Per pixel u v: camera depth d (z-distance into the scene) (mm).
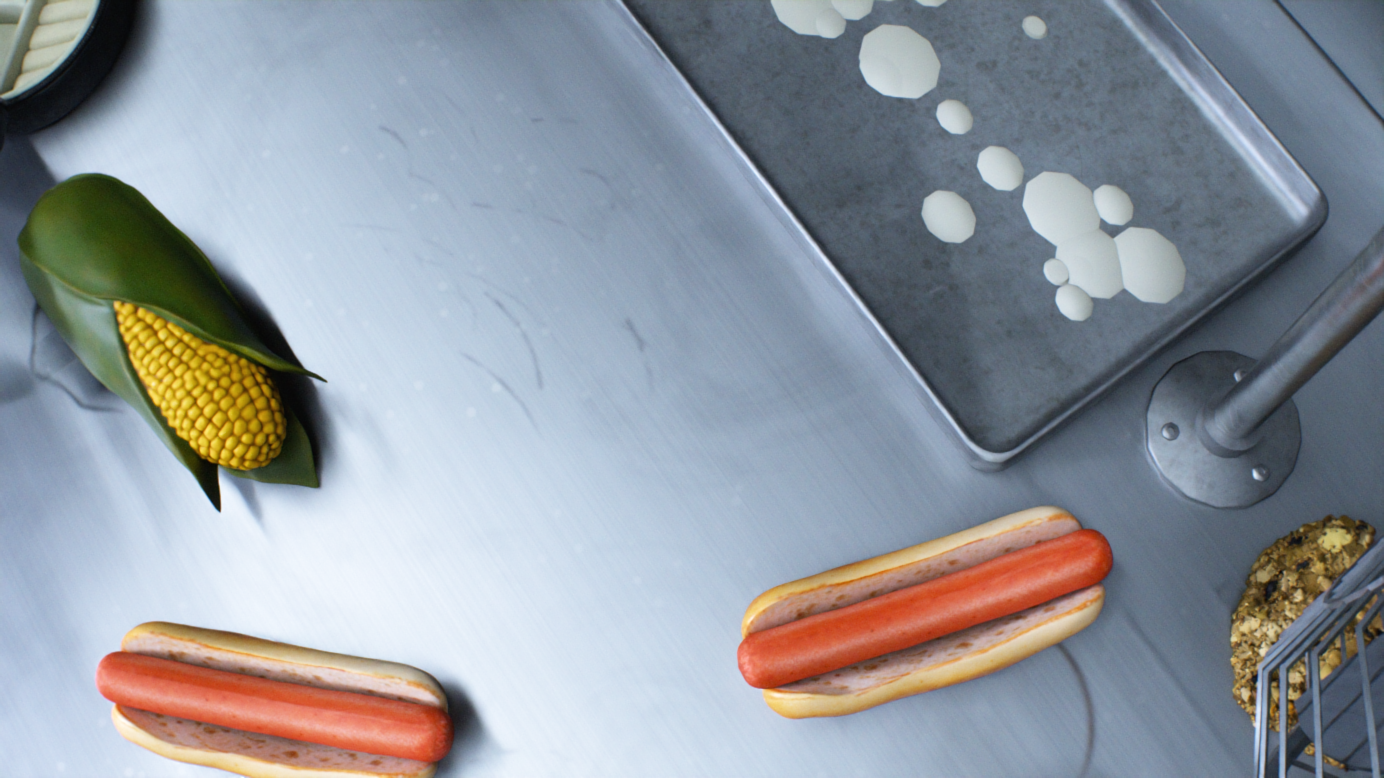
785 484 544
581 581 539
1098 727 516
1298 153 567
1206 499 530
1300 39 580
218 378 511
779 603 497
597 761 522
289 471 546
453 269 572
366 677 503
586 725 526
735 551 539
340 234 578
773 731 522
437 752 492
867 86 578
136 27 608
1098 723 516
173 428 515
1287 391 464
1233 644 519
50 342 573
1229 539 530
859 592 507
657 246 570
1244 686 510
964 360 548
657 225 572
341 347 566
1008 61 578
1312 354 430
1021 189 564
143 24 609
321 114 592
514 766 523
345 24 602
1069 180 563
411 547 545
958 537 507
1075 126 570
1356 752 333
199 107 596
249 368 518
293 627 539
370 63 596
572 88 588
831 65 581
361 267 574
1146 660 521
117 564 549
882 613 494
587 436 552
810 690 492
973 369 547
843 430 548
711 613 534
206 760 499
